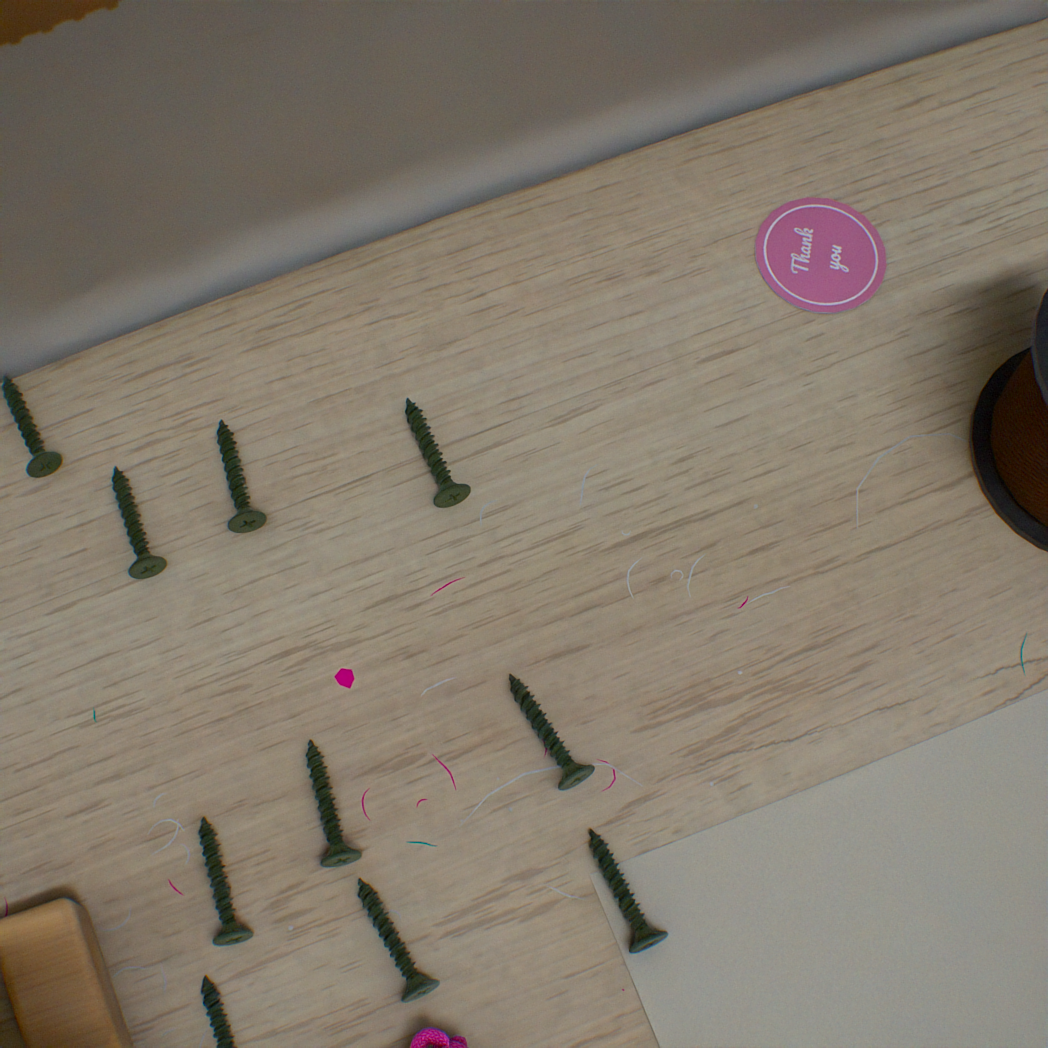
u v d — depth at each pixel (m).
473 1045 0.377
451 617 0.412
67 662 0.405
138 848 0.390
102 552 0.415
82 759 0.397
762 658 0.410
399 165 0.426
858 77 0.470
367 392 0.432
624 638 0.411
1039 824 0.397
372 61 0.378
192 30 0.340
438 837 0.393
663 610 0.414
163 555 0.415
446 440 0.428
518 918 0.387
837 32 0.451
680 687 0.407
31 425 0.420
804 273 0.446
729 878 0.391
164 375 0.432
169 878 0.388
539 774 0.399
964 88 0.470
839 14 0.442
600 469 0.426
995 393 0.433
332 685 0.405
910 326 0.442
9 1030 0.374
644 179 0.456
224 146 0.385
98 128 0.357
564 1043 0.377
